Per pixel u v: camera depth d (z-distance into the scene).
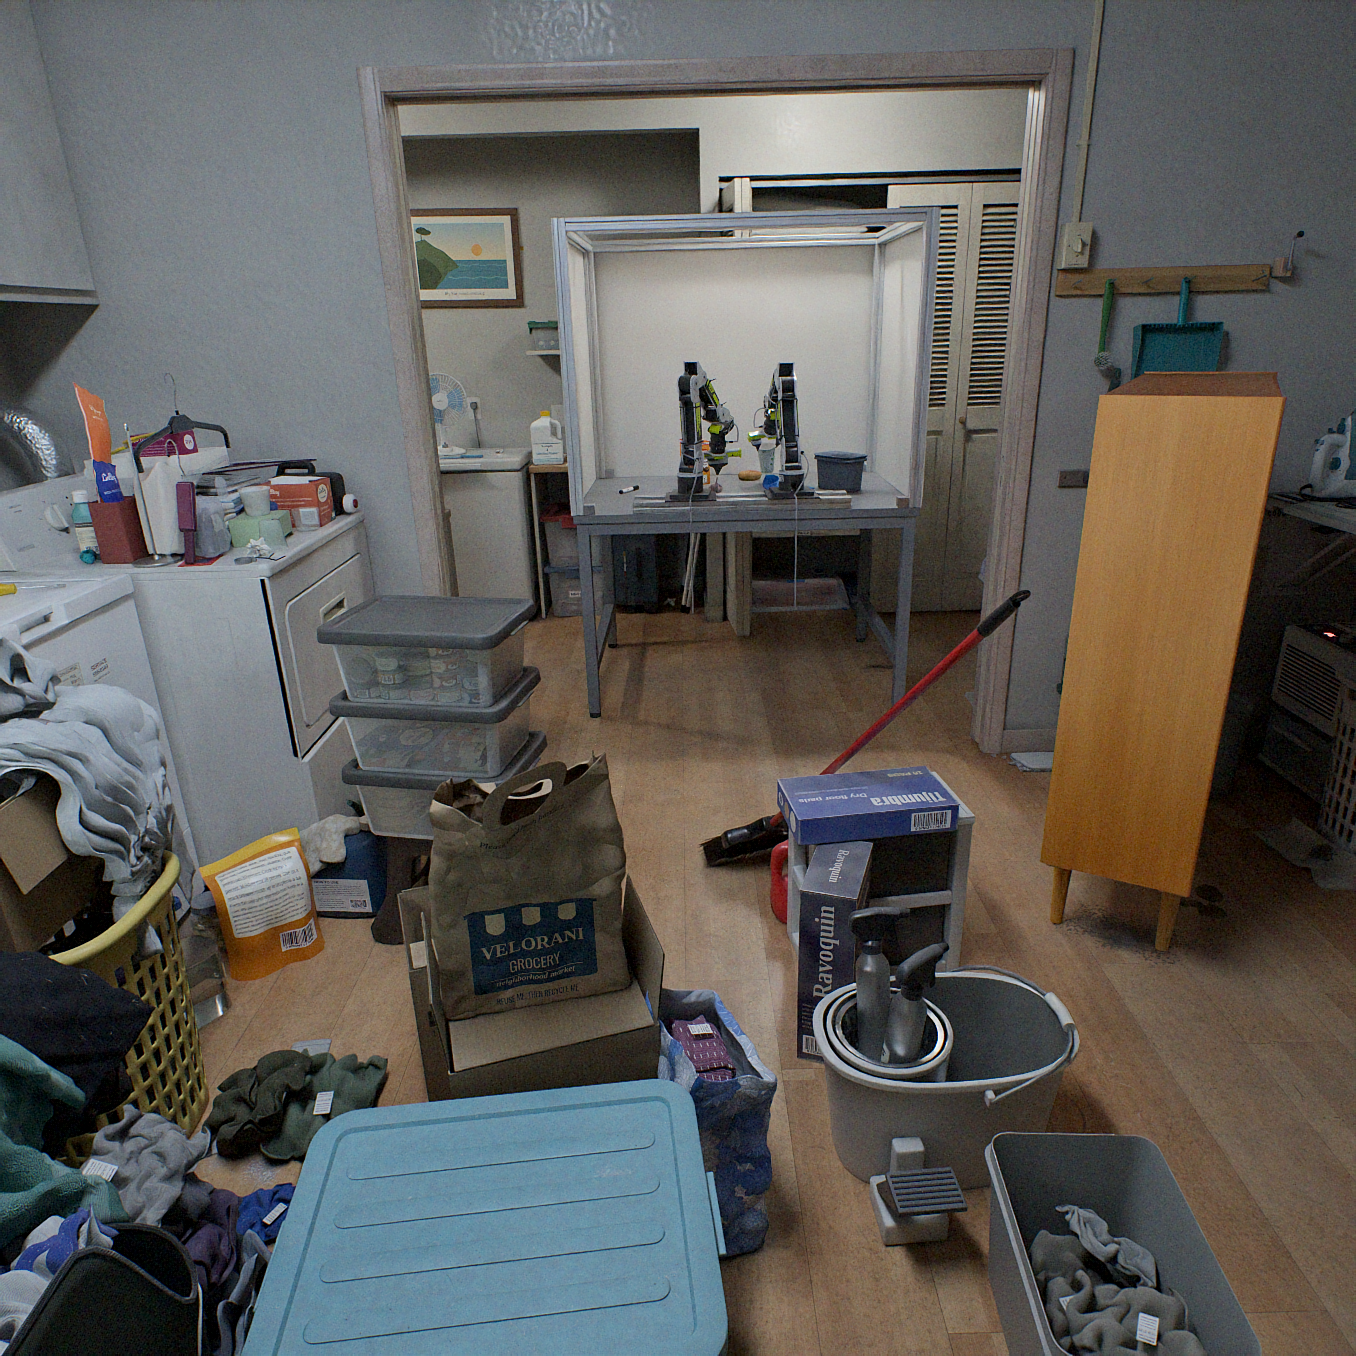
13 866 1.398
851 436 4.190
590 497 3.756
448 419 5.088
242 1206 1.629
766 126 4.063
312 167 2.643
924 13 2.523
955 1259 1.522
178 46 2.538
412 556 3.043
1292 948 2.244
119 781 1.572
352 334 2.801
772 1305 1.458
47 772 1.441
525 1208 1.180
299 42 2.537
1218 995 2.096
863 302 3.992
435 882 1.414
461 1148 1.267
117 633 2.186
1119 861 2.084
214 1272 1.328
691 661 4.285
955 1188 1.473
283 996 2.172
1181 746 1.940
